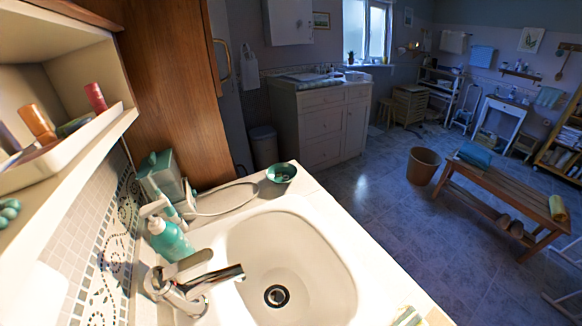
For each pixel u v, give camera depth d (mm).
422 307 258
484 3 1615
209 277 250
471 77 2279
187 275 338
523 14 1273
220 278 254
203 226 455
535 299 608
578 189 1159
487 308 683
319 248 429
